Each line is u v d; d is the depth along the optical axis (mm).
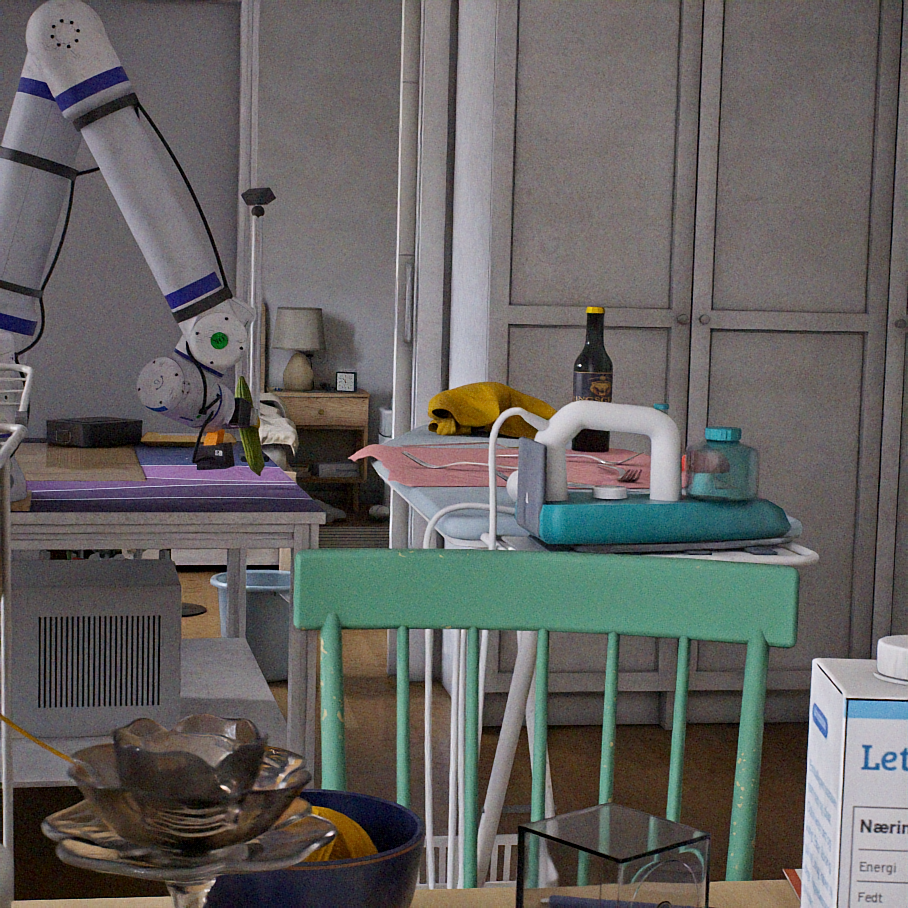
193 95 4339
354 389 8473
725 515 1785
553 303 4440
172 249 3174
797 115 4489
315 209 8661
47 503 3197
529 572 1608
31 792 3920
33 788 3950
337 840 1047
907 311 4584
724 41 4442
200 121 4348
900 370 4584
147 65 4310
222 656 4221
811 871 744
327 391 8401
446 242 4971
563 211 4422
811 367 4559
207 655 4227
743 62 4455
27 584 3452
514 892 1163
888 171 4527
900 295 4564
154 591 3480
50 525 3099
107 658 3474
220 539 3161
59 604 3446
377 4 8611
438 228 4951
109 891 3320
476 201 4589
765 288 4520
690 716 4668
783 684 4618
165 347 4384
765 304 4524
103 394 4366
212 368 3353
